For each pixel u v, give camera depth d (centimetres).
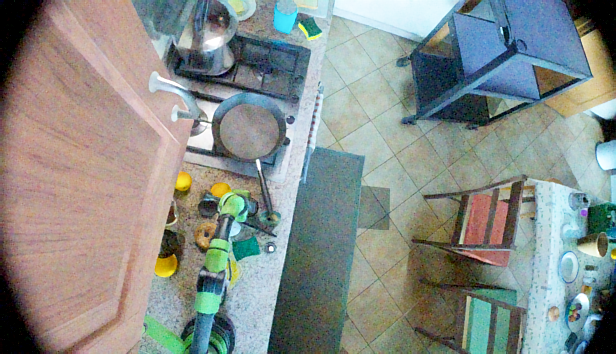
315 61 116.8
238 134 99.9
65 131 18.4
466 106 215.6
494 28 174.4
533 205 237.5
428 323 199.9
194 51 82.6
